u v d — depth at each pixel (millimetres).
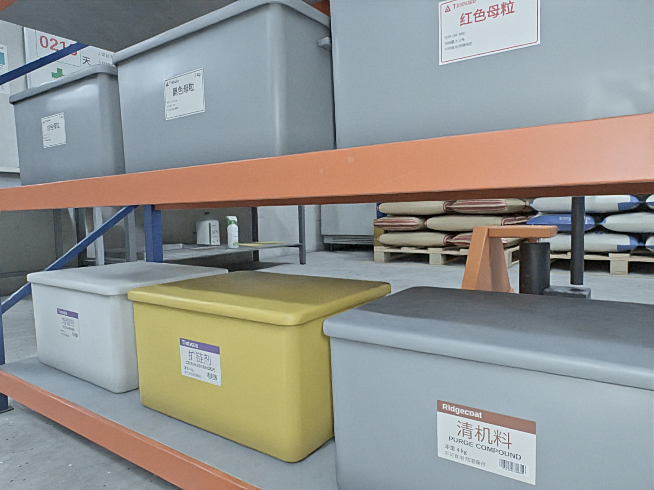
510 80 446
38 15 1077
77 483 814
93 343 950
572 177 352
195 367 748
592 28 403
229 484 612
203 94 678
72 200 806
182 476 672
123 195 712
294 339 630
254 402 674
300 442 648
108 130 874
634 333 484
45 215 2973
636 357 407
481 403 467
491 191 846
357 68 543
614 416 401
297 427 643
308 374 656
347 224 5185
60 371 1057
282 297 731
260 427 671
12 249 2821
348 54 549
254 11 604
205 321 723
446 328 520
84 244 1291
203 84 676
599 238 3192
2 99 2761
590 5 403
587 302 644
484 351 453
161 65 733
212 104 669
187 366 760
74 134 927
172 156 736
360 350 544
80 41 1242
